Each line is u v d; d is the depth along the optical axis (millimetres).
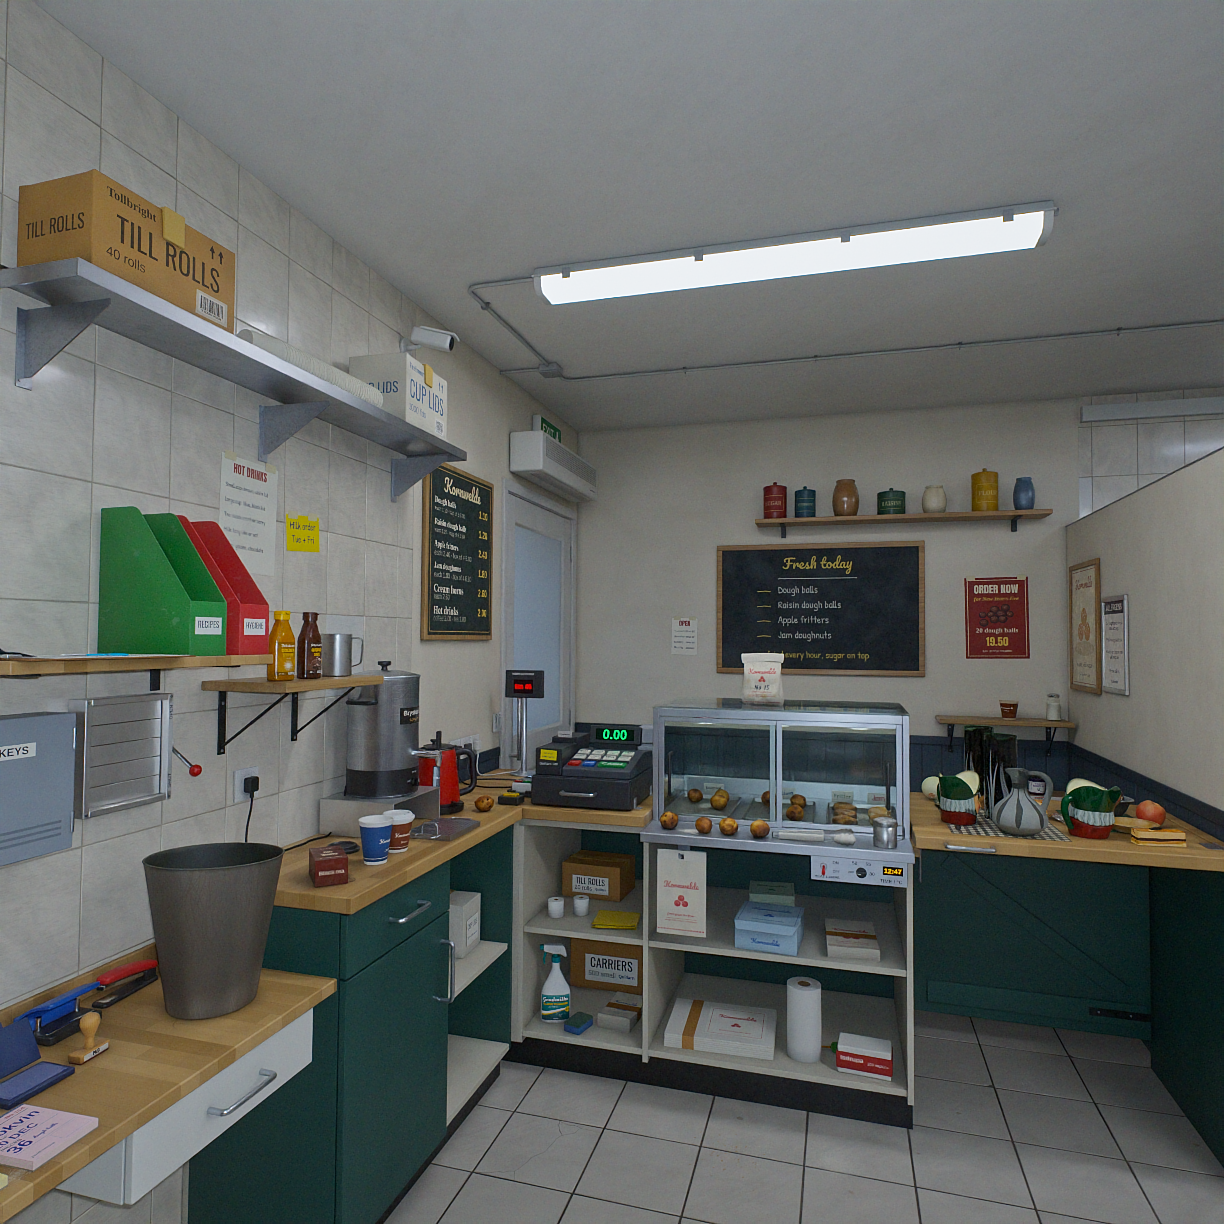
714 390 3968
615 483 4710
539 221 2369
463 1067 2577
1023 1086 2707
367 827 2053
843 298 2889
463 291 2852
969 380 3791
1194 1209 2130
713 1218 2081
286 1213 1822
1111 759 3363
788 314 3034
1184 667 2647
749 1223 2064
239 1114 1477
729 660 4477
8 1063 1343
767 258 2442
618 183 2168
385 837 2071
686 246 2513
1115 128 1924
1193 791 2582
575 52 1685
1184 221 2348
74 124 1644
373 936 1905
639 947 3067
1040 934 2906
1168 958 2675
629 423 4589
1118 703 3277
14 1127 1195
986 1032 3077
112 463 1726
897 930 2776
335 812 2370
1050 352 3417
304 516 2339
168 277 1595
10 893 1514
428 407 2597
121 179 1750
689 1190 2188
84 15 1597
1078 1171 2277
